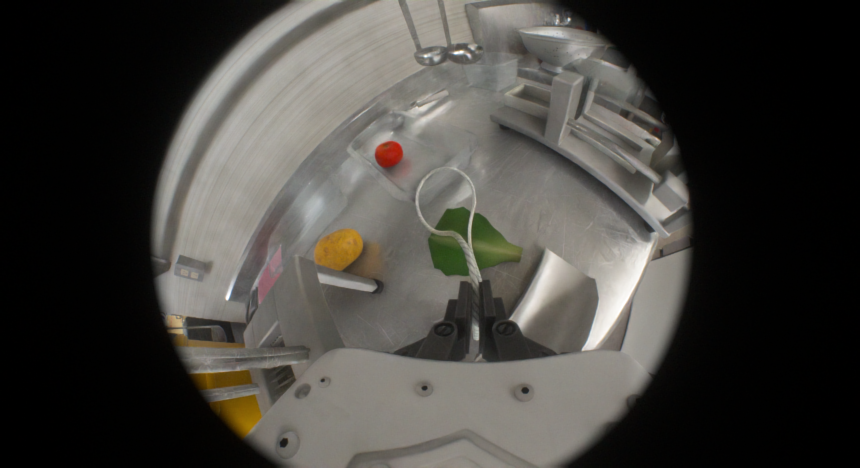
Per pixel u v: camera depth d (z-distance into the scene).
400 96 0.427
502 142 0.297
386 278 0.281
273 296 0.139
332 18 0.171
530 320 0.179
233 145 0.238
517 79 0.372
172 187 0.149
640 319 0.425
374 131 0.472
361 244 0.295
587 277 0.163
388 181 0.365
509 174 0.267
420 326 0.232
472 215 0.245
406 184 0.341
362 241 0.303
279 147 0.337
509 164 0.274
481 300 0.083
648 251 0.124
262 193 0.378
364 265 0.307
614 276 0.146
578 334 0.122
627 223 0.154
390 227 0.316
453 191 0.295
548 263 0.194
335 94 0.336
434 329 0.070
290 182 0.409
